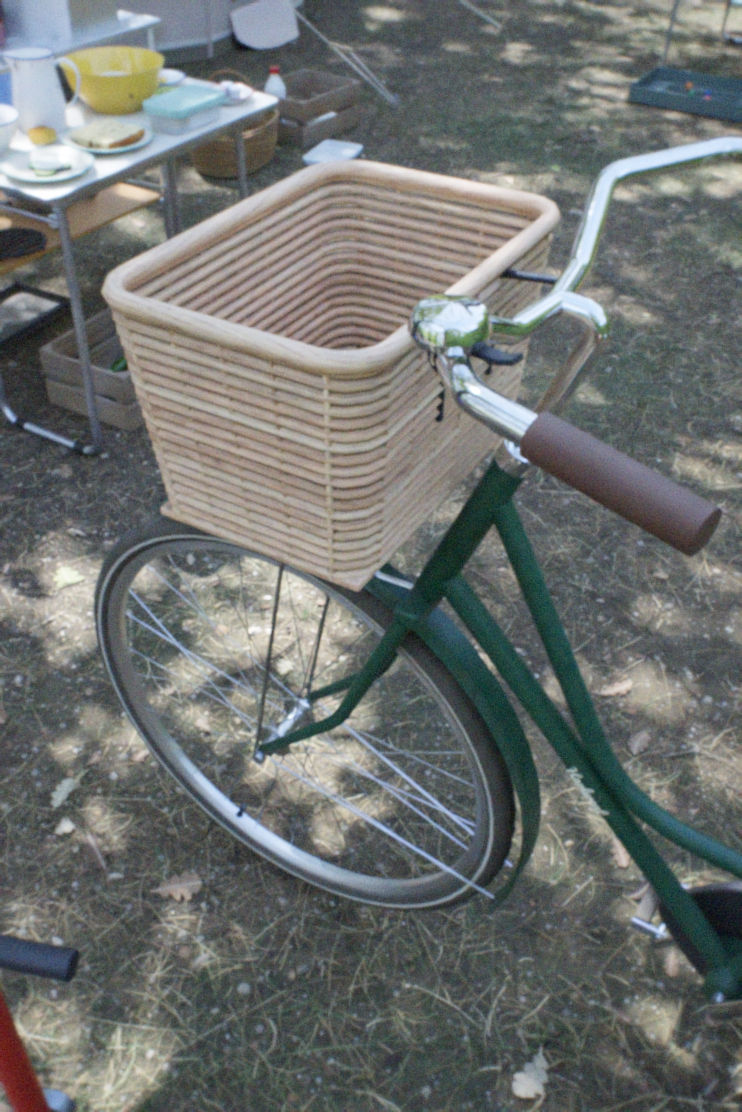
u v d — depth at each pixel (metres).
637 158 0.954
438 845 1.724
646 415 2.763
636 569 2.278
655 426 2.717
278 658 2.044
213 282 1.002
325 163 1.104
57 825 1.739
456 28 5.868
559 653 1.075
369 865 1.693
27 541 2.309
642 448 2.640
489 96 4.900
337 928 1.605
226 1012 1.500
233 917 1.617
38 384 2.826
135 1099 1.407
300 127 4.242
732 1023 1.503
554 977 1.551
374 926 1.606
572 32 5.851
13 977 1.536
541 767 1.853
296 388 0.813
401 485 0.923
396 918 1.617
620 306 3.250
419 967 1.559
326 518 0.897
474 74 5.176
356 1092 1.419
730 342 3.082
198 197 3.873
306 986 1.534
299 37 5.653
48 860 1.688
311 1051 1.460
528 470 0.966
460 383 0.626
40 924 1.600
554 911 1.632
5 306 3.155
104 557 2.267
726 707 1.972
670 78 5.082
